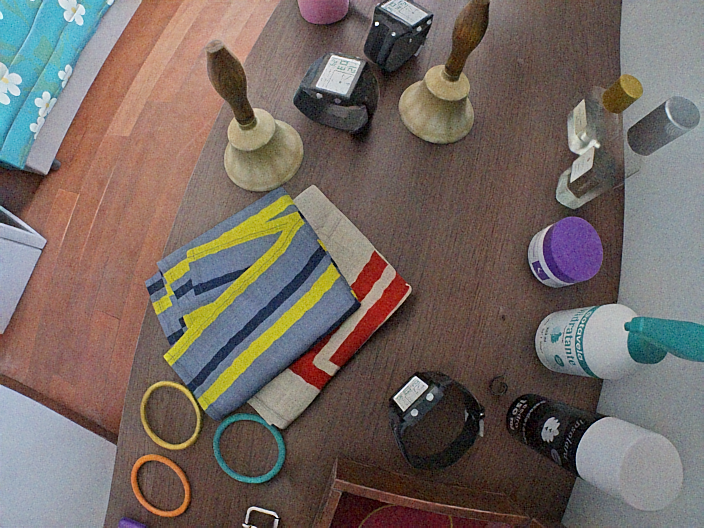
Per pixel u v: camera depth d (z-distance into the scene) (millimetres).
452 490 282
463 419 316
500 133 361
